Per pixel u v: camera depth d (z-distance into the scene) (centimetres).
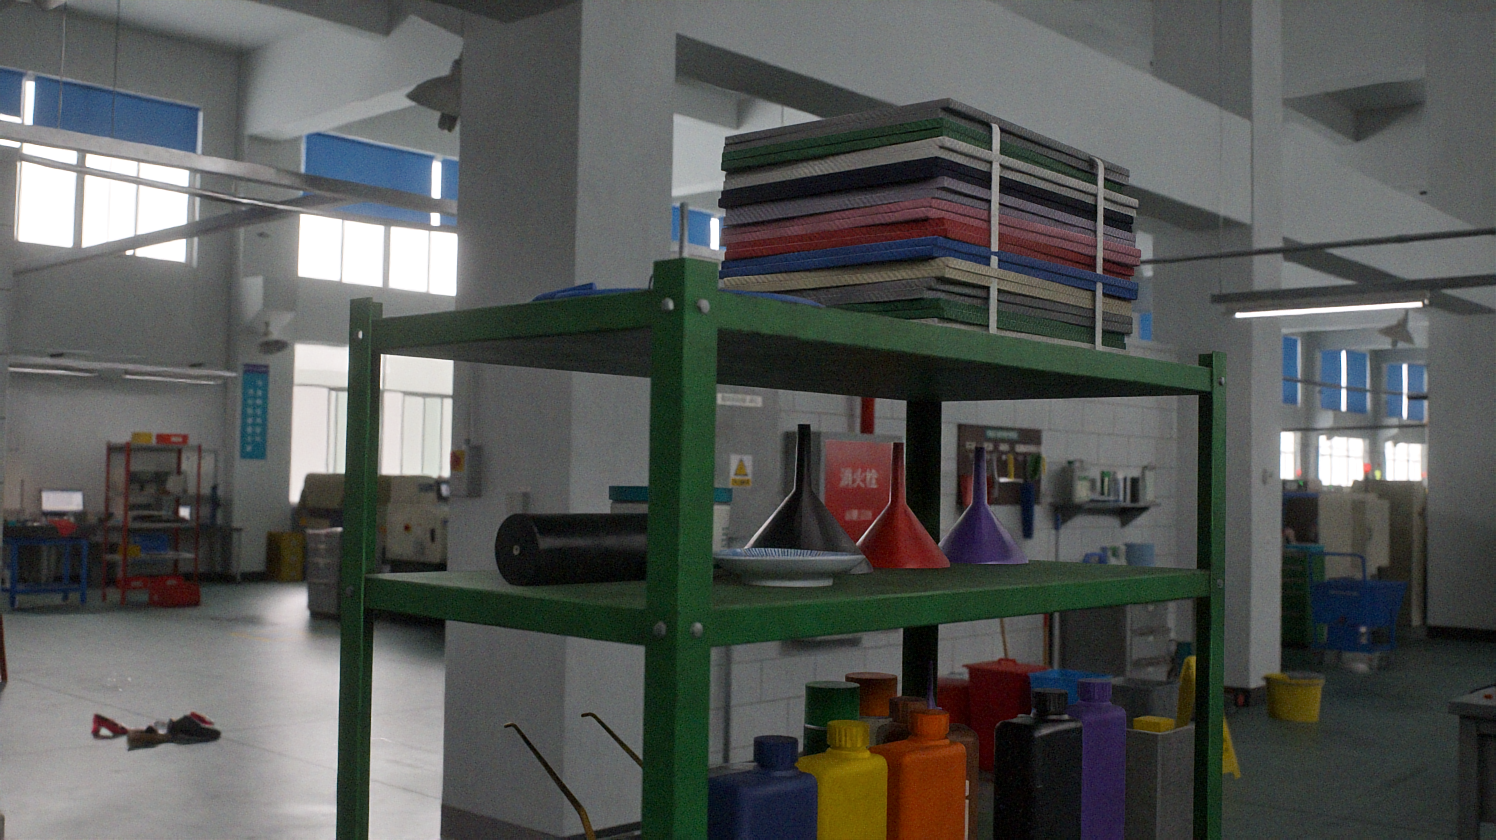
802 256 156.9
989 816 193.8
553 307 119.7
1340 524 1420.6
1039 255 160.0
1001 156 153.4
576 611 116.1
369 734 140.2
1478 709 420.1
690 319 109.3
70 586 1512.6
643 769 109.8
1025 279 156.9
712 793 127.9
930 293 146.7
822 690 169.0
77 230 1805.2
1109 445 955.6
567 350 133.2
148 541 1780.9
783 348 127.0
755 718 702.3
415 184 2165.6
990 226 153.5
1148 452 994.9
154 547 1786.4
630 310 113.4
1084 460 931.8
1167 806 286.2
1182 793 291.0
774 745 130.9
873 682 177.5
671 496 109.0
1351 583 1272.8
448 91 635.4
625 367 152.3
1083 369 151.9
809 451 158.9
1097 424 944.5
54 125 1777.1
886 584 140.6
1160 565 1005.7
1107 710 174.0
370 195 626.4
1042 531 893.8
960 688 769.4
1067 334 165.2
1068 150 165.5
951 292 149.3
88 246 806.5
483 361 147.9
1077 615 887.4
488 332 125.3
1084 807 169.4
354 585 136.9
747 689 698.5
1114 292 171.2
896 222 149.5
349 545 137.8
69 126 1790.7
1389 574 1603.0
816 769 135.8
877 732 159.8
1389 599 1209.1
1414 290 837.1
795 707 723.8
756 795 126.6
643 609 111.0
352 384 138.6
